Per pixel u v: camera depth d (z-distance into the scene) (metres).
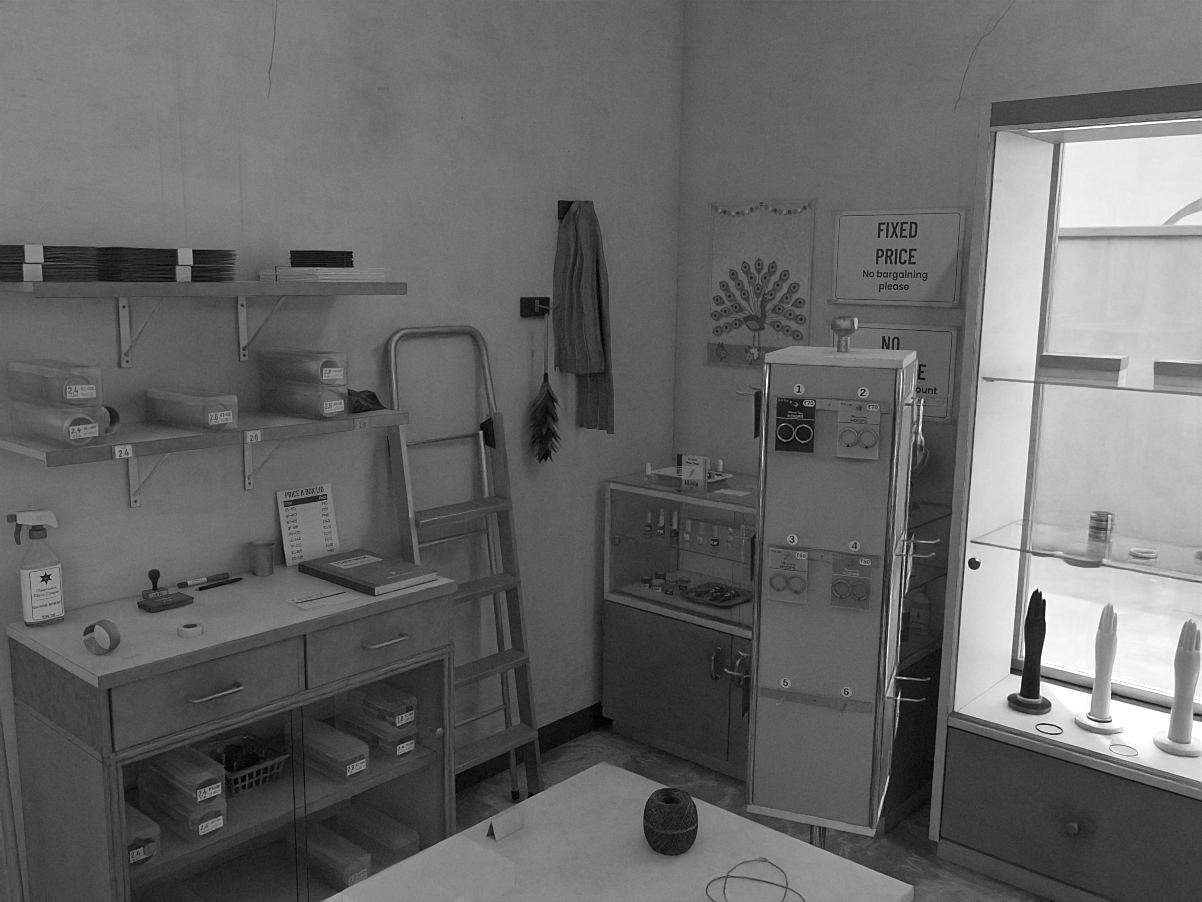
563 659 3.795
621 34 3.626
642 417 3.962
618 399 3.847
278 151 2.725
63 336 2.387
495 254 3.320
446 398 3.243
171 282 2.263
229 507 2.744
